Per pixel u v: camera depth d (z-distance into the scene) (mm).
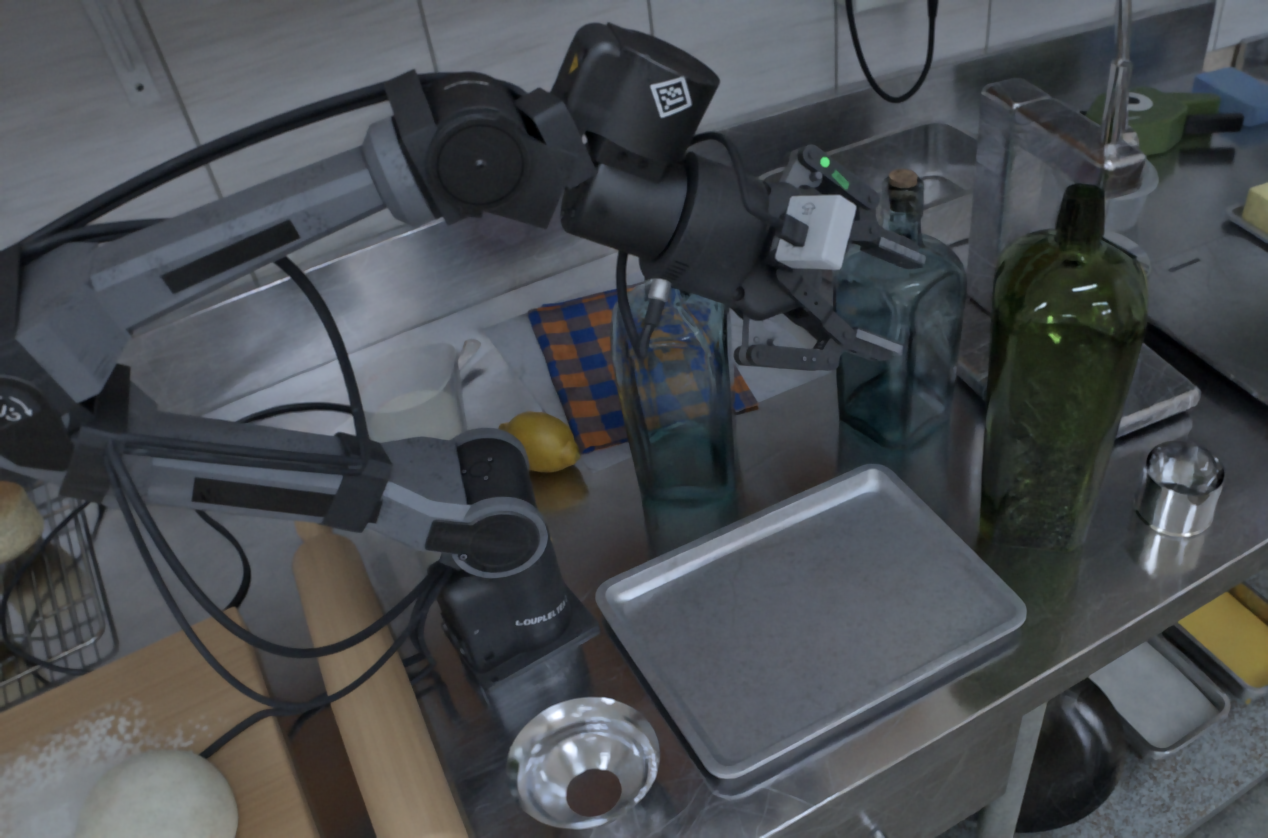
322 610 747
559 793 708
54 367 494
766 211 590
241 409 979
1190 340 983
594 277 1097
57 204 807
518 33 933
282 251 515
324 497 630
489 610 735
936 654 779
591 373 985
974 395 964
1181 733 1521
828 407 955
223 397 980
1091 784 1441
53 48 738
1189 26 1359
